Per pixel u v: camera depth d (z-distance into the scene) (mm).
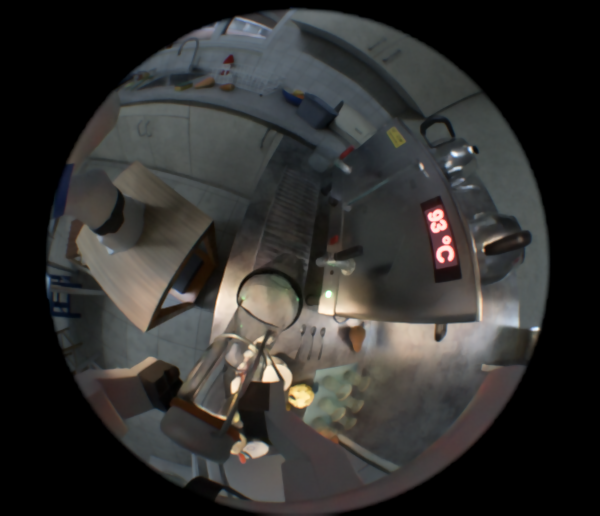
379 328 508
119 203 141
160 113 296
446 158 160
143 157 569
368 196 276
